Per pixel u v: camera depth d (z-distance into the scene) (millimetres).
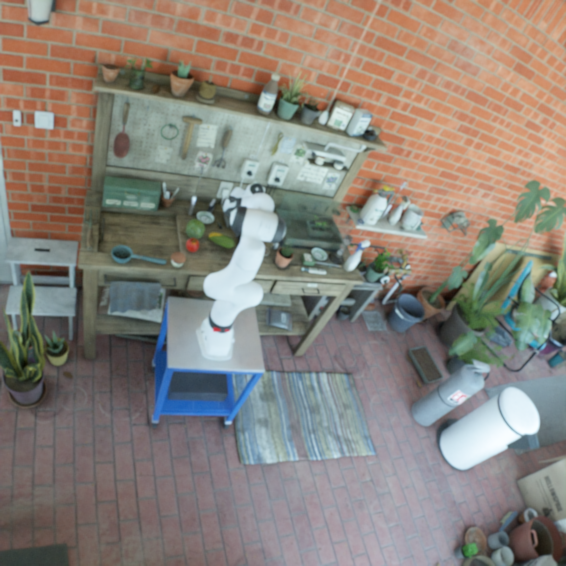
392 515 2428
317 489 2384
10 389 1916
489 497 2758
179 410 2197
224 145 2064
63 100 1707
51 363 2283
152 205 2112
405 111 2217
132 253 1844
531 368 3991
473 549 2290
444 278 3783
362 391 3006
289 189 2444
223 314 1795
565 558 2503
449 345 3662
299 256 2334
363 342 3338
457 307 3639
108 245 1920
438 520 2505
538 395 3740
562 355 4098
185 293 2678
